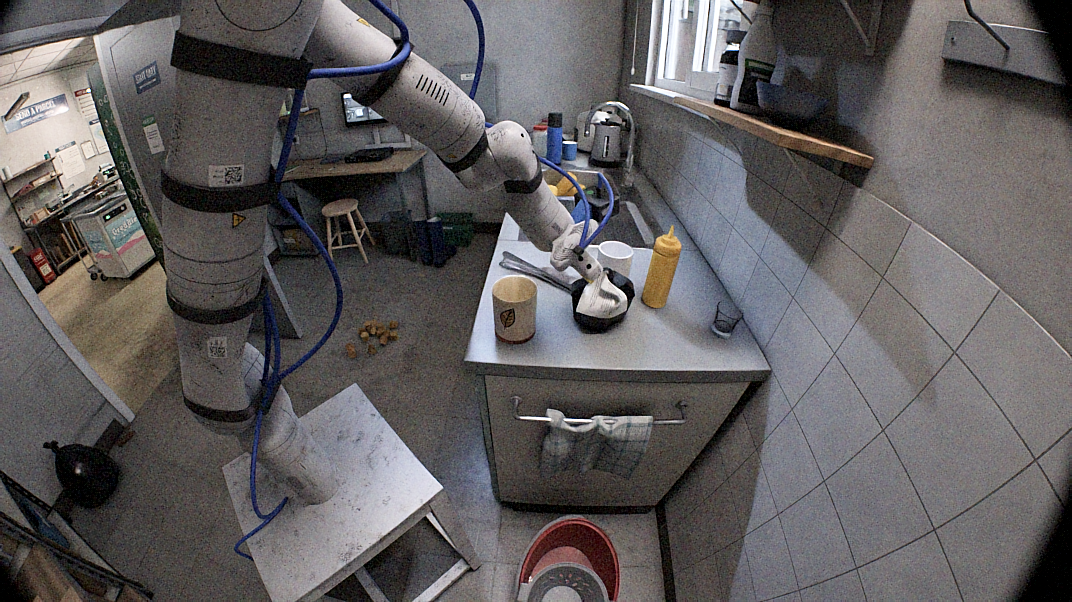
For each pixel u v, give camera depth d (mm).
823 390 437
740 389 636
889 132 301
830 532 345
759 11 427
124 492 913
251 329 1894
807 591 343
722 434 767
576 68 2085
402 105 270
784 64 512
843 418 382
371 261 2577
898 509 242
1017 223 137
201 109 144
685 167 1085
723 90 580
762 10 421
